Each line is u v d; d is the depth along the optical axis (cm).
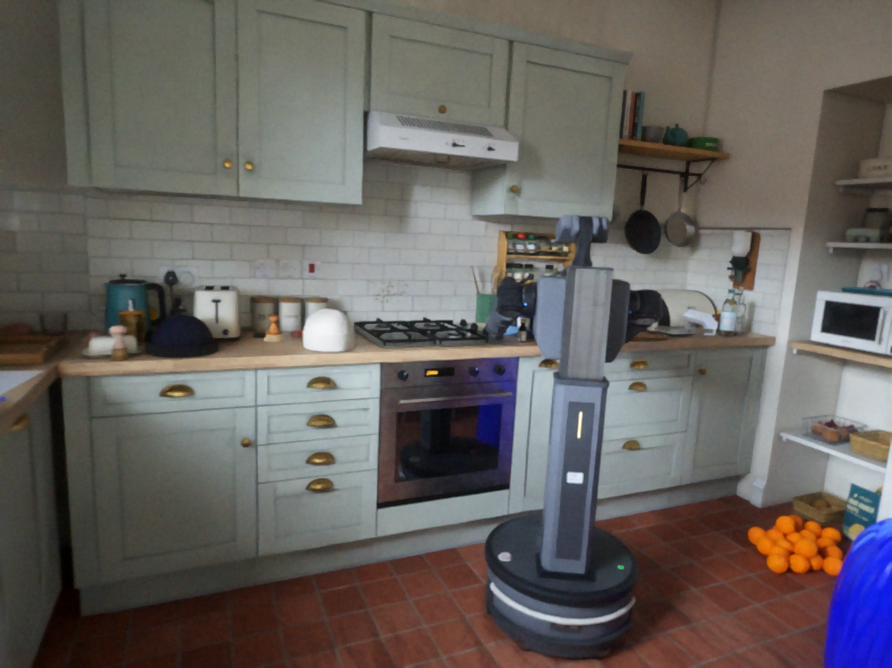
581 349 174.2
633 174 315.4
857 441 265.7
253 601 206.4
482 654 185.3
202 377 189.9
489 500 243.5
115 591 196.6
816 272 286.2
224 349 200.9
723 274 319.1
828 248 286.7
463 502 238.5
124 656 177.7
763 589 228.0
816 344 279.1
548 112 252.5
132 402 183.6
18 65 203.1
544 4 277.9
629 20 298.1
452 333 239.4
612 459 268.0
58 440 227.6
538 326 185.0
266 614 199.8
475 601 212.2
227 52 198.9
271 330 218.2
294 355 196.7
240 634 189.3
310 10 207.1
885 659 154.4
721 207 320.3
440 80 231.0
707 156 308.0
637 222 312.5
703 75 322.9
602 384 173.6
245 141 205.9
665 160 322.4
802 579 236.3
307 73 211.0
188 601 204.8
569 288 173.0
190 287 236.4
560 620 176.8
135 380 182.1
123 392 182.1
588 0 286.8
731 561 247.5
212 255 237.7
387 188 261.9
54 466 228.6
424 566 233.2
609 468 268.2
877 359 250.0
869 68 248.6
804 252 280.3
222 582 210.7
